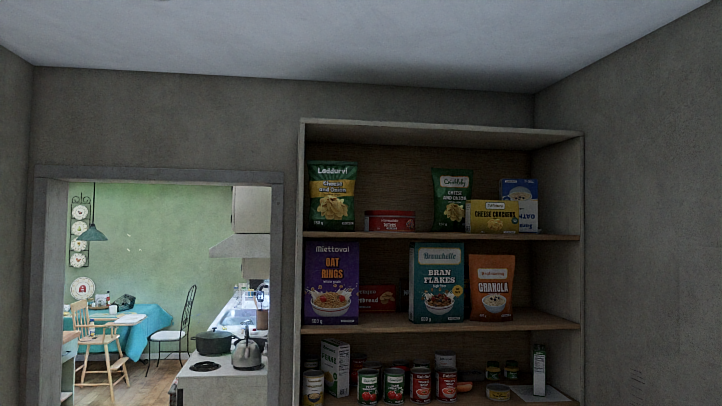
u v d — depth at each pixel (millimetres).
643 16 1358
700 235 1273
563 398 1785
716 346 1215
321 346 1856
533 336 2094
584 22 1408
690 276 1302
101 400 4914
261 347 3451
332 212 1700
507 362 2016
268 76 1988
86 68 1906
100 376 5672
